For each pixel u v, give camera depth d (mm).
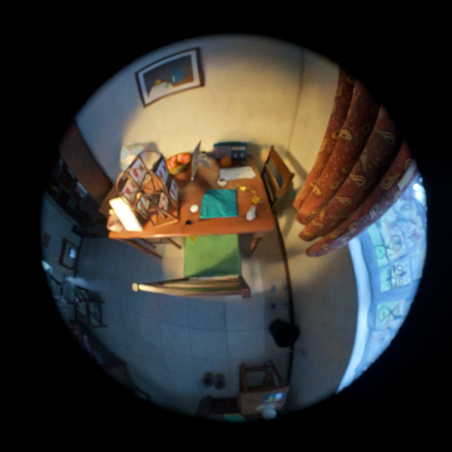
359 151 145
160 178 338
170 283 428
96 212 749
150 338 691
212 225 537
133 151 563
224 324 870
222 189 649
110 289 919
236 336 801
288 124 610
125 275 1068
